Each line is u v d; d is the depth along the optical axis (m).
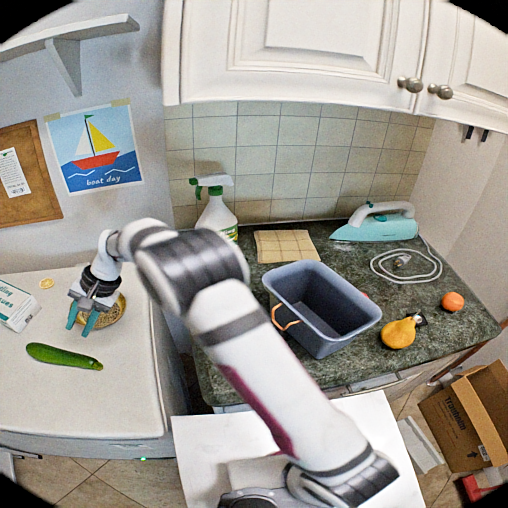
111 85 0.565
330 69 0.356
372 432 0.526
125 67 0.537
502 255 1.042
